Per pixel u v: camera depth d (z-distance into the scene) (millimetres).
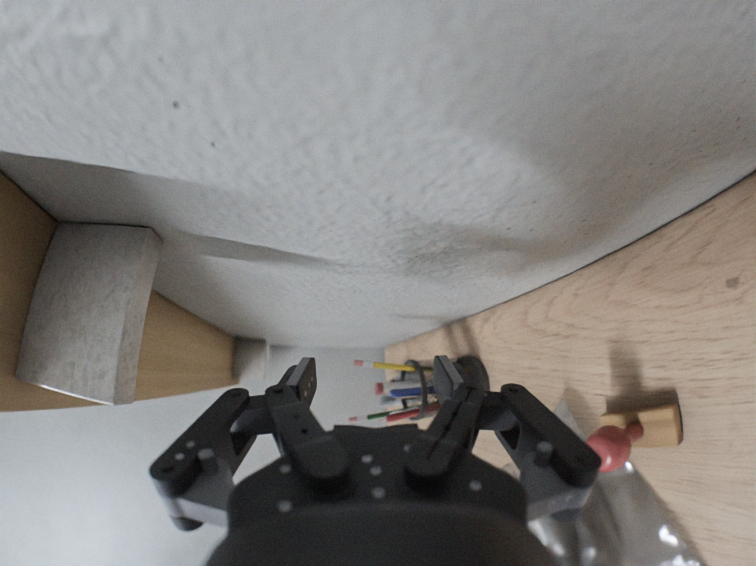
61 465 386
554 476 61
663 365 129
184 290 244
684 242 123
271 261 182
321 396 732
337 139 87
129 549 362
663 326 134
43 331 84
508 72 63
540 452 66
